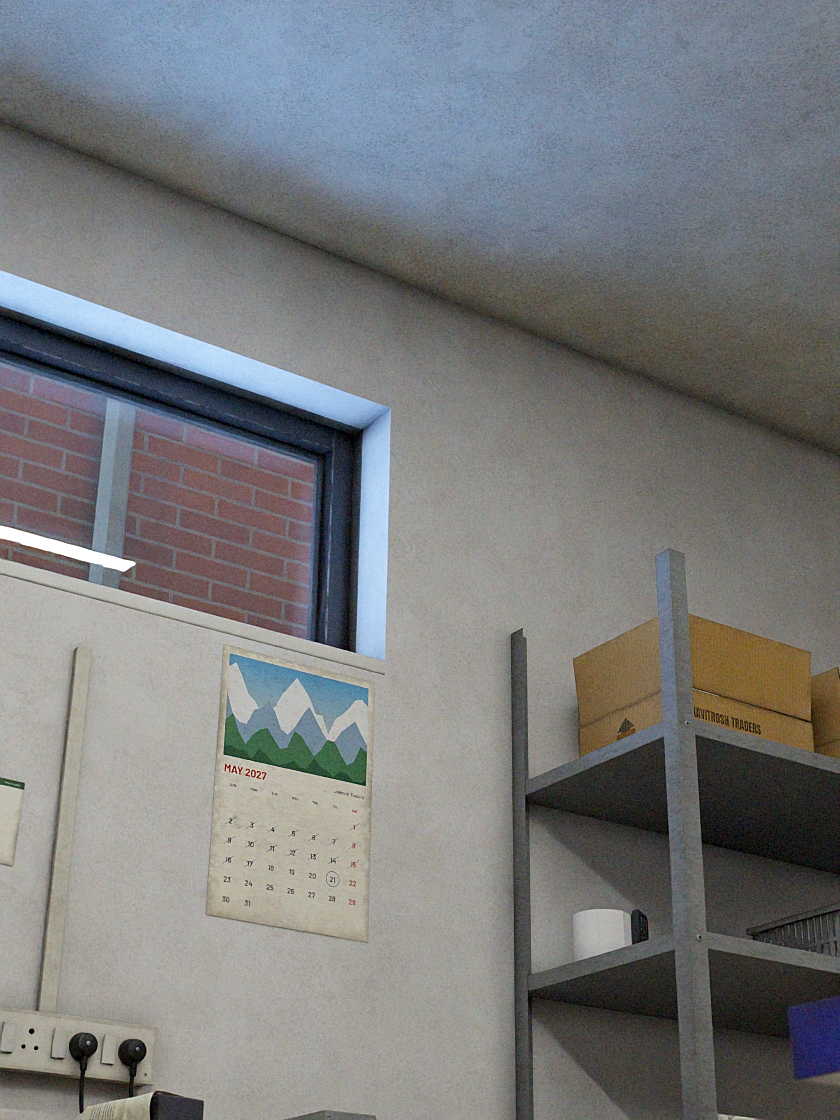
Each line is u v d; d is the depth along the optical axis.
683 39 2.880
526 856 3.153
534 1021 3.038
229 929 2.769
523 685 3.250
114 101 3.033
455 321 3.550
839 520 4.026
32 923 2.590
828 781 3.070
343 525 3.357
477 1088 2.923
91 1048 2.510
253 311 3.257
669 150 3.133
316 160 3.170
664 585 2.974
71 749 2.712
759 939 3.246
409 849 3.019
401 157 3.159
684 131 3.086
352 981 2.861
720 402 3.909
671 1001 3.064
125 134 3.111
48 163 3.111
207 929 2.747
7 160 3.063
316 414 3.389
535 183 3.222
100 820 2.711
